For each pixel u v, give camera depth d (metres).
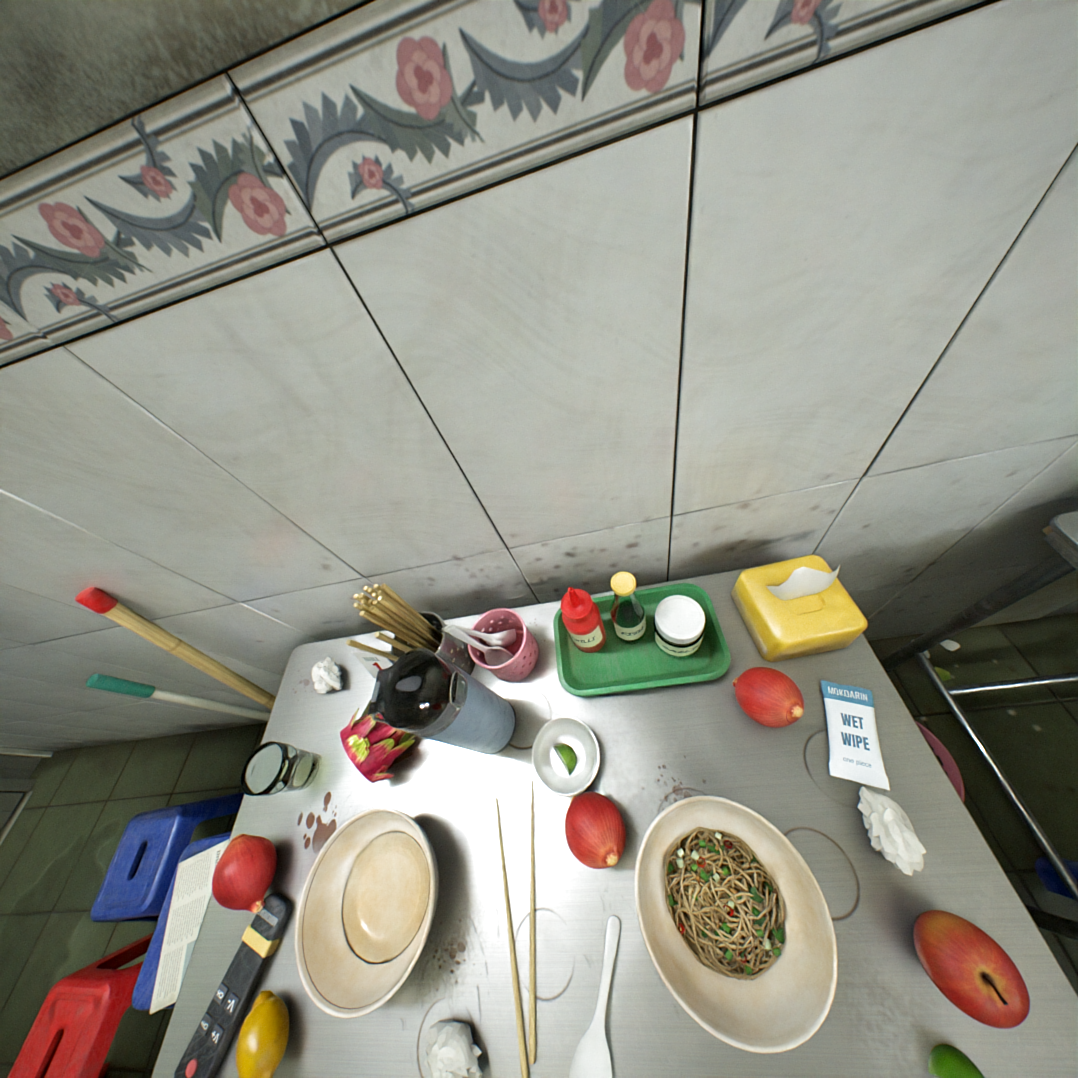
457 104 0.210
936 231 0.277
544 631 0.637
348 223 0.249
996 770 0.749
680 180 0.245
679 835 0.431
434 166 0.230
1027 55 0.212
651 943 0.364
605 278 0.288
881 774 0.430
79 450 0.383
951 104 0.225
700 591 0.583
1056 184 0.260
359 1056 0.413
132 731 1.387
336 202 0.240
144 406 0.348
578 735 0.528
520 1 0.185
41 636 0.714
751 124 0.226
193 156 0.220
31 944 1.181
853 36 0.200
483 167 0.232
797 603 0.500
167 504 0.453
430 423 0.384
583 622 0.510
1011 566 0.744
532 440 0.411
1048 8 0.199
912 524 0.597
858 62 0.210
